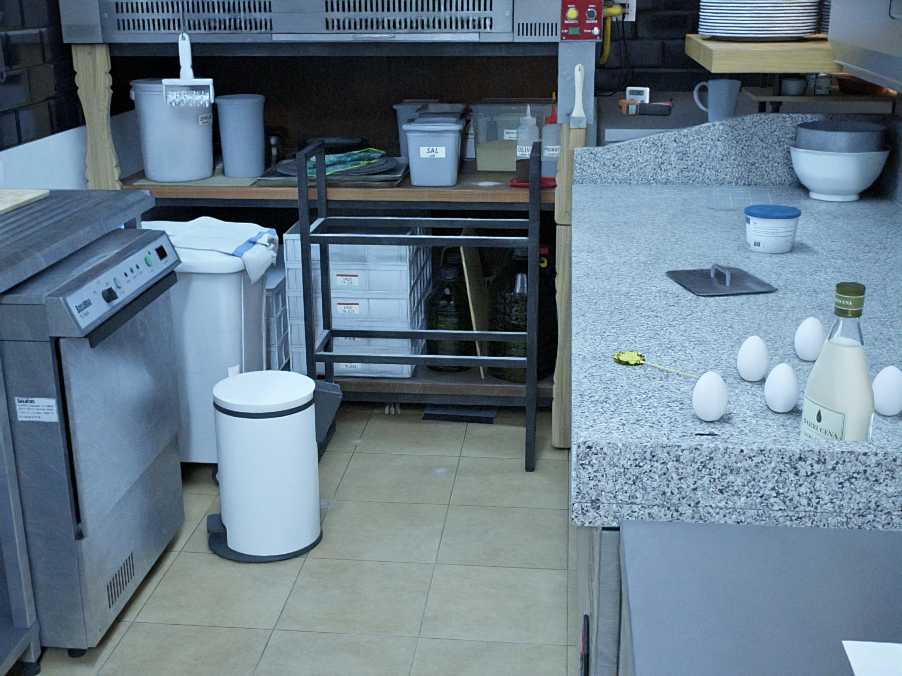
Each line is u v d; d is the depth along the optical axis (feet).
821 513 4.078
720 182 10.202
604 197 9.774
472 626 8.490
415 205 11.361
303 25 10.423
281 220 14.317
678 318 6.360
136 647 8.264
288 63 13.694
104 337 7.582
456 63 13.477
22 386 7.397
